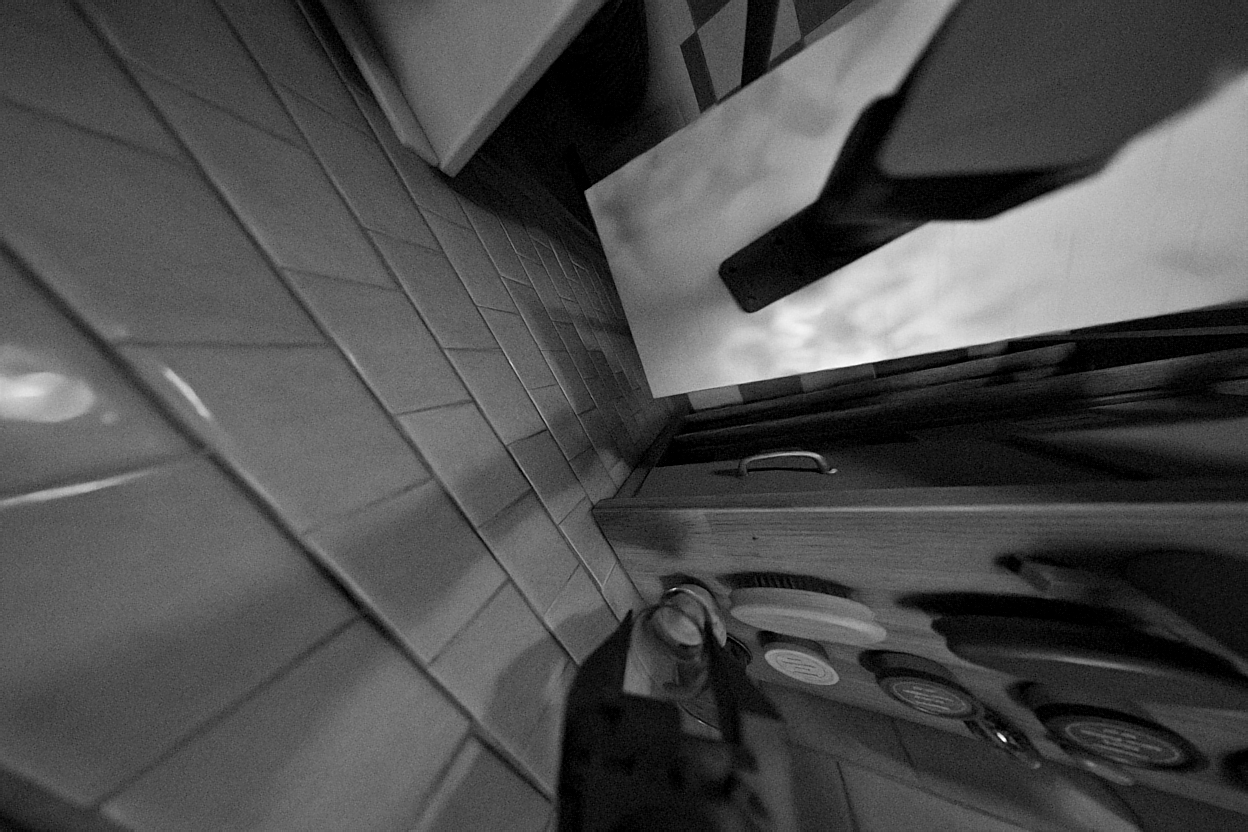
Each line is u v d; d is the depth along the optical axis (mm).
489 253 354
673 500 313
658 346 287
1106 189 150
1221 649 166
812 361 239
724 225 222
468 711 178
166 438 116
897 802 251
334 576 146
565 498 327
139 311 120
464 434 238
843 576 246
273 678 120
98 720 89
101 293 114
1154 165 142
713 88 653
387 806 135
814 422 547
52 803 82
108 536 100
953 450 274
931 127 73
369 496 169
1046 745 241
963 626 194
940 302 193
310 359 165
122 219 124
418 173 290
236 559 121
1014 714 240
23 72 115
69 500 96
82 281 111
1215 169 137
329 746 126
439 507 202
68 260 110
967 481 226
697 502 294
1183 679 142
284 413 148
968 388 611
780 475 323
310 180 197
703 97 665
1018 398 419
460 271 298
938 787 253
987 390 428
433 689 165
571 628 271
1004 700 238
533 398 335
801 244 202
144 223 129
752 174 202
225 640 113
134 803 90
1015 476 216
